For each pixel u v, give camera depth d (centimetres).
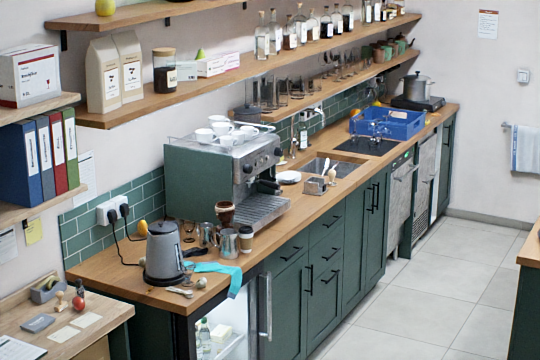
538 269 331.2
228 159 338.1
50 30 288.0
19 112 250.9
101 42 292.5
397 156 477.9
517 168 576.7
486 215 607.8
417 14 578.1
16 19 271.4
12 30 270.7
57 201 273.9
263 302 351.5
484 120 585.8
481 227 602.3
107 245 340.9
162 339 303.1
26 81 256.6
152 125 356.9
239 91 420.3
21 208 263.6
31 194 262.9
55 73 267.9
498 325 459.5
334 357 429.2
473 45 571.7
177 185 356.2
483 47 568.4
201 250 336.7
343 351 435.1
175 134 374.5
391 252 553.5
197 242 347.1
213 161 342.3
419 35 589.7
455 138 601.8
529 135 562.8
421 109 564.6
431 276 522.9
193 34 372.8
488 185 600.4
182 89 333.5
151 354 308.9
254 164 349.2
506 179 591.6
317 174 478.9
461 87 586.6
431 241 577.6
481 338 445.8
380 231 483.2
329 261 415.2
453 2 568.5
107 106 296.9
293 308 386.3
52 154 269.2
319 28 457.4
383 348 437.6
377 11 519.1
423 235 588.1
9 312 288.8
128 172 347.1
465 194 612.1
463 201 614.7
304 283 391.0
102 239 337.1
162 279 306.2
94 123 286.6
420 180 536.1
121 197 339.4
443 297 494.5
